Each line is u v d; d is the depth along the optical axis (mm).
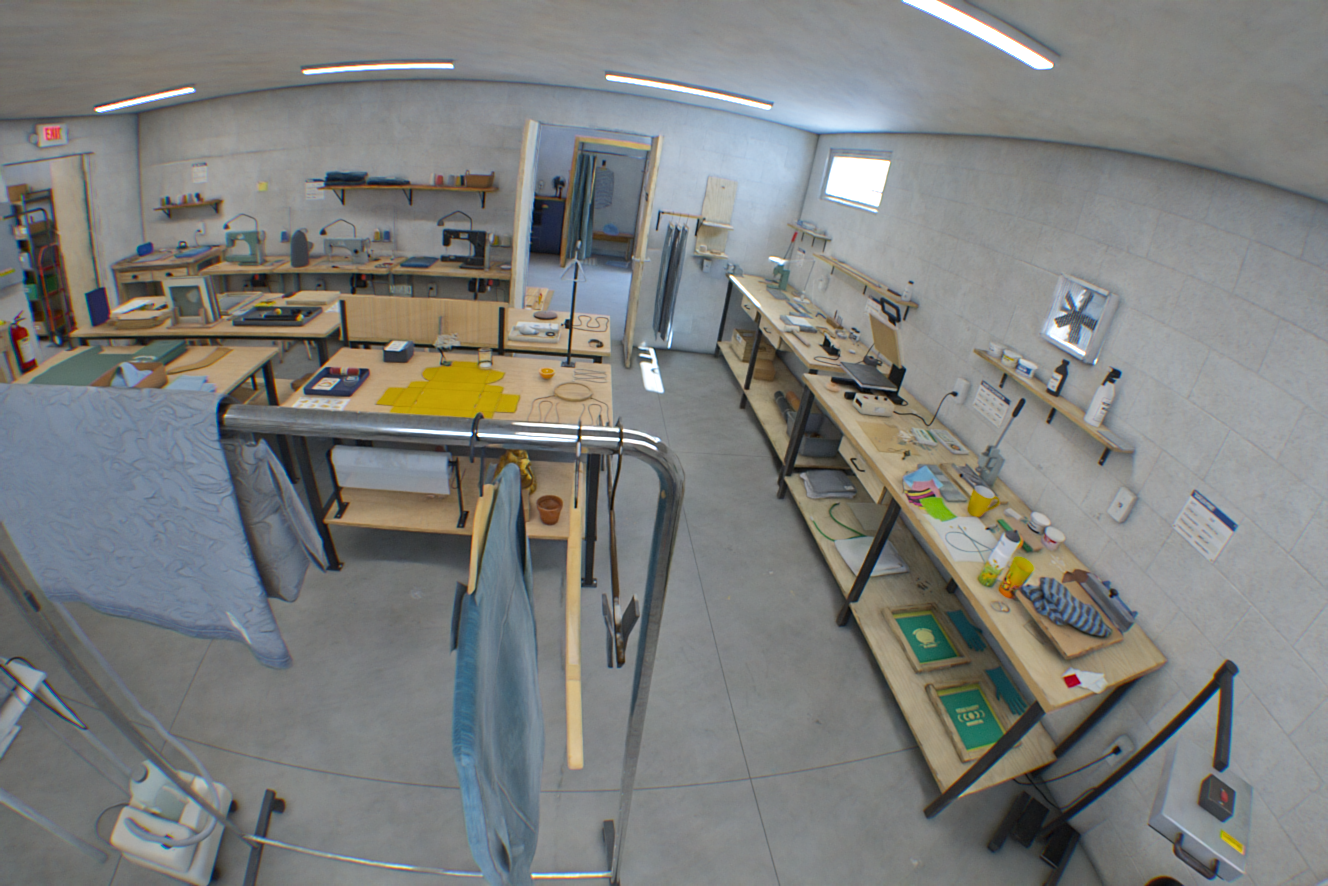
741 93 3106
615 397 4166
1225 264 1199
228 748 1155
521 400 2050
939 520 1884
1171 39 618
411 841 1188
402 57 2437
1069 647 1245
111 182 2453
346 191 3769
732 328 5379
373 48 2084
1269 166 865
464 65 2858
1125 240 1610
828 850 1467
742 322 5367
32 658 881
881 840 1513
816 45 1632
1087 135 1577
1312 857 598
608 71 2914
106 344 3010
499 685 525
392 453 1902
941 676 2035
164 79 1639
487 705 419
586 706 1828
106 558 346
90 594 354
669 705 1913
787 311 4036
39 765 636
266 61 1923
